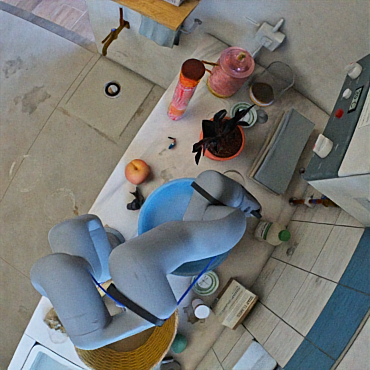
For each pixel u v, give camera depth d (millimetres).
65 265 469
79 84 1928
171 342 938
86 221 700
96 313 473
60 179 1900
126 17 1317
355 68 616
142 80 1977
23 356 999
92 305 473
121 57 1835
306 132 1046
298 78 1087
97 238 760
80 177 1915
